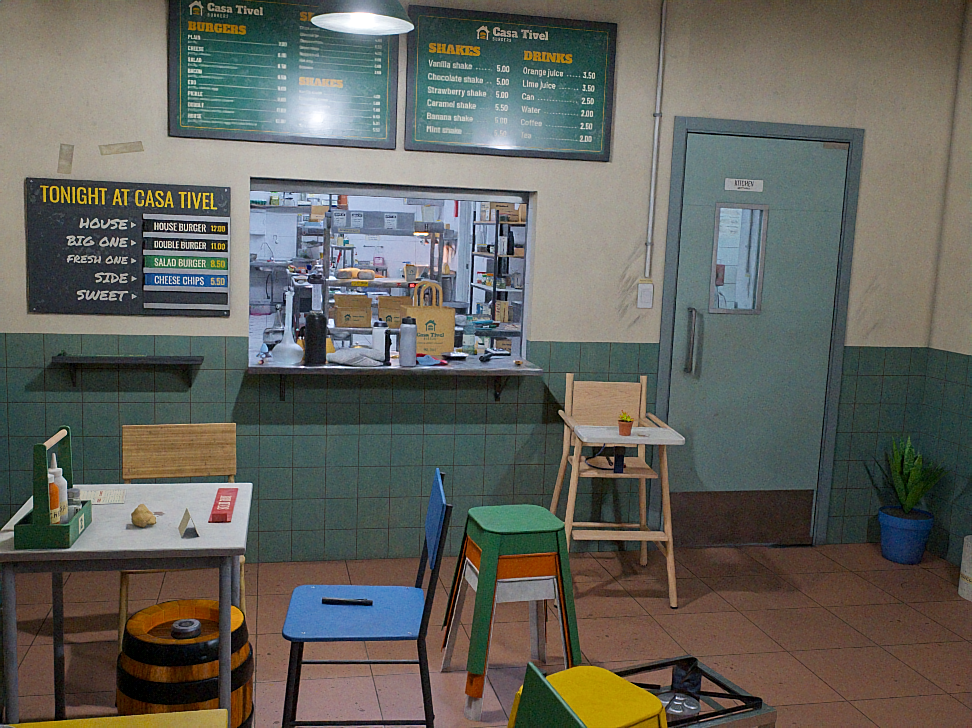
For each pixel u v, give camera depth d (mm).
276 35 4125
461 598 3420
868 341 4975
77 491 2529
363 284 6404
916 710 3307
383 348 4435
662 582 4434
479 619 3100
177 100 4080
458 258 14788
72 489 2540
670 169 4615
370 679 3370
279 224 16490
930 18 4785
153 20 4043
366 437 4494
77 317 4151
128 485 2963
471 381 4561
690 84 4575
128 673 2624
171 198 4143
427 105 4301
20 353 4123
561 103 4427
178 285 4196
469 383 4560
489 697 3276
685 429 4828
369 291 9459
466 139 4360
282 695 3231
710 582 4460
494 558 3103
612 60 4448
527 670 1660
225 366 4311
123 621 3095
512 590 3150
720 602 4219
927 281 4996
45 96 3999
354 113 4240
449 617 3410
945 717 3266
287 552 4494
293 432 4418
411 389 4505
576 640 3194
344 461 4488
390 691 3289
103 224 4101
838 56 4712
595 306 4636
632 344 4704
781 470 4975
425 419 4540
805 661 3659
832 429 4992
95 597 3992
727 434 4881
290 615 2764
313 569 4418
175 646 2585
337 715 3114
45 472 2349
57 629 2939
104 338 4186
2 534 2468
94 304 4140
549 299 4583
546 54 4380
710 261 4725
